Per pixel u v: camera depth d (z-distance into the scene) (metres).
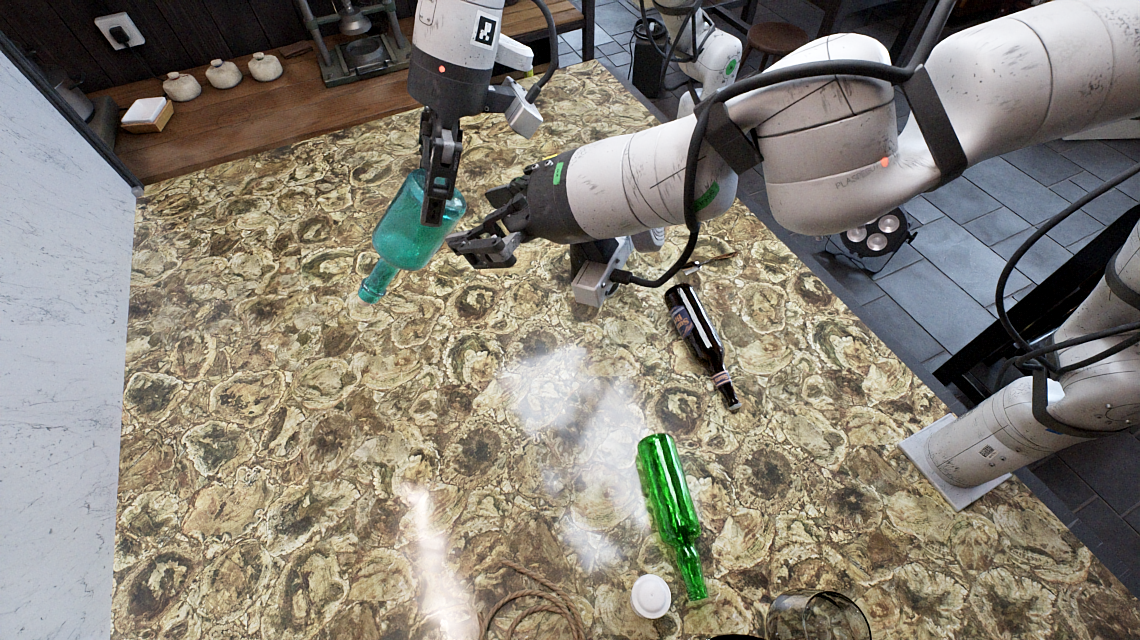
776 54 2.283
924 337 1.871
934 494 0.741
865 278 2.044
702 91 0.930
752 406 0.831
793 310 0.943
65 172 0.958
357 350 0.915
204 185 1.204
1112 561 0.683
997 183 2.363
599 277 0.423
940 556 0.691
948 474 0.729
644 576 0.623
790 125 0.254
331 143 1.288
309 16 1.419
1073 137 2.526
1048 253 2.099
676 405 0.836
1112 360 0.499
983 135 0.242
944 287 2.007
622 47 3.201
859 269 2.077
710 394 0.846
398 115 1.354
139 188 1.179
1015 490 0.740
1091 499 1.518
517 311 0.958
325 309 0.973
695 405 0.835
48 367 0.738
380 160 1.241
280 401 0.858
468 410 0.840
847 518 0.725
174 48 1.557
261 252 1.067
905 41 2.399
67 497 0.681
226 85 1.514
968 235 2.170
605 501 0.748
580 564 0.699
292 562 0.708
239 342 0.932
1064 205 2.266
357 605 0.675
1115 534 1.455
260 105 1.466
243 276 1.028
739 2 3.185
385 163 1.234
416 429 0.822
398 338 0.929
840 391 0.843
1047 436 0.578
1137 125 2.470
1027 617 0.646
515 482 0.768
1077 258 1.167
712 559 0.698
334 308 0.973
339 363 0.900
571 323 0.939
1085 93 0.230
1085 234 2.158
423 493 0.761
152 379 0.890
